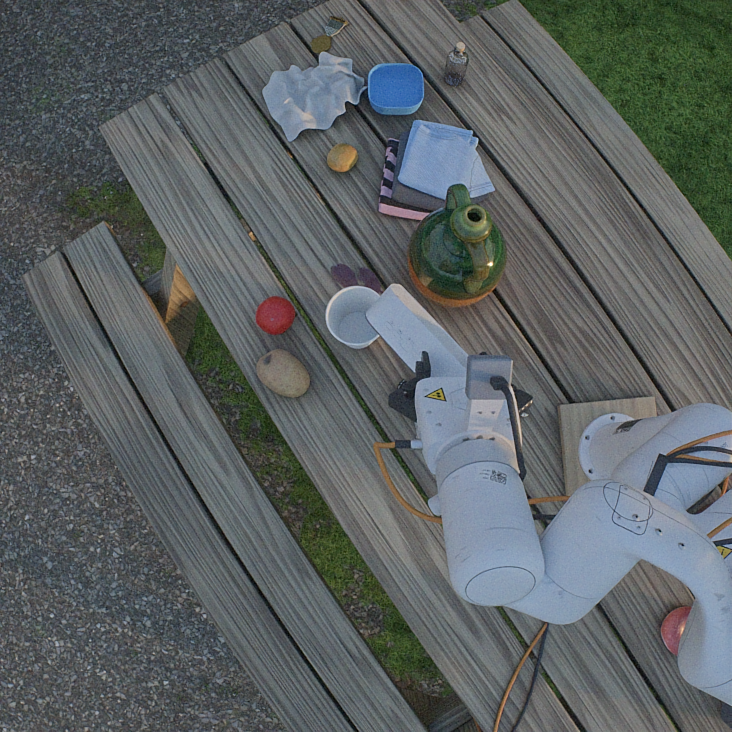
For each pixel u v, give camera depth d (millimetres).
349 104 1040
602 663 886
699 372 961
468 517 451
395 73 1028
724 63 1901
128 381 1262
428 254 828
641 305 980
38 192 1813
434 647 893
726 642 399
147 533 1644
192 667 1582
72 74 1887
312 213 1005
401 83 1040
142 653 1587
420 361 671
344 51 1059
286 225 1002
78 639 1591
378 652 1592
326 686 1187
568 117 1365
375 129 1039
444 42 1062
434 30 1067
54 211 1802
